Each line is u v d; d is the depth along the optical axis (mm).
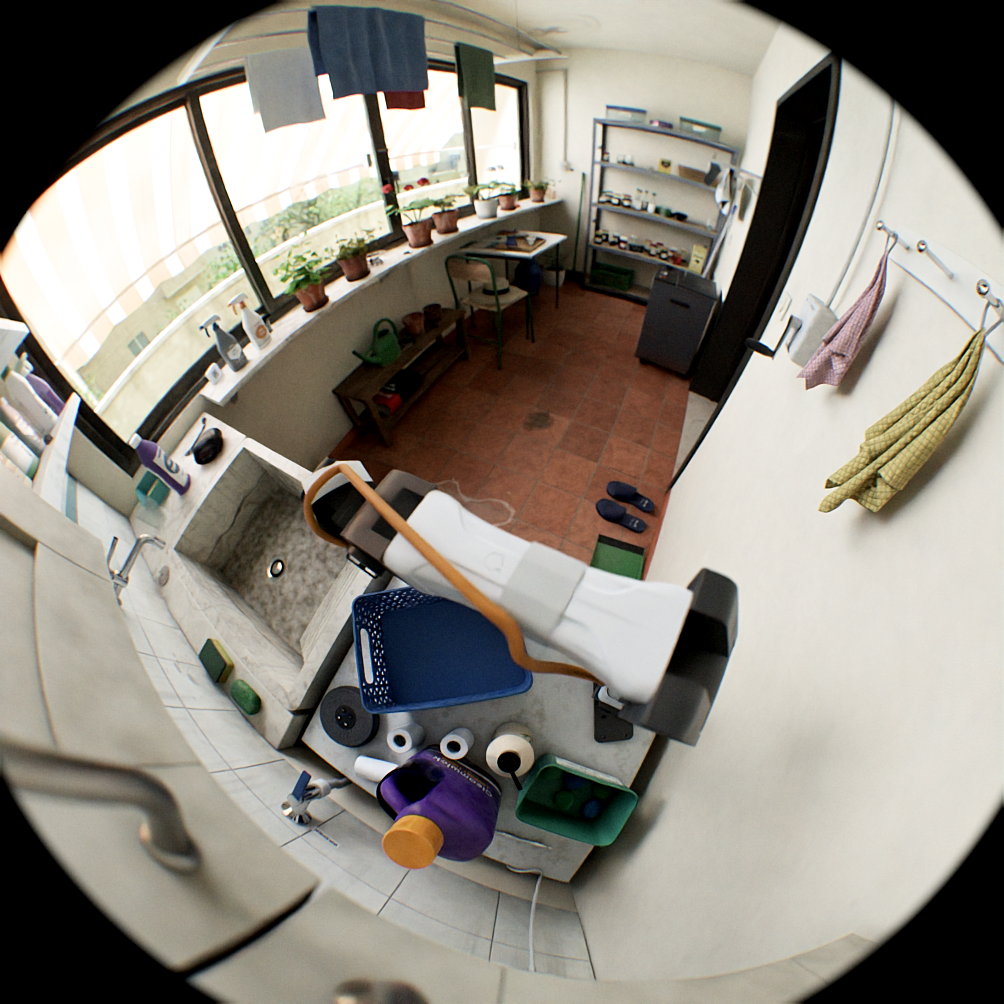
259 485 930
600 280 2679
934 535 122
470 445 1879
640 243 2369
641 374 2156
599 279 2679
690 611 150
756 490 599
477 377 2173
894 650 137
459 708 519
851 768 115
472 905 253
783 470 494
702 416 1950
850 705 162
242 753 347
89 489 513
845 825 77
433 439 1916
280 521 958
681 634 183
